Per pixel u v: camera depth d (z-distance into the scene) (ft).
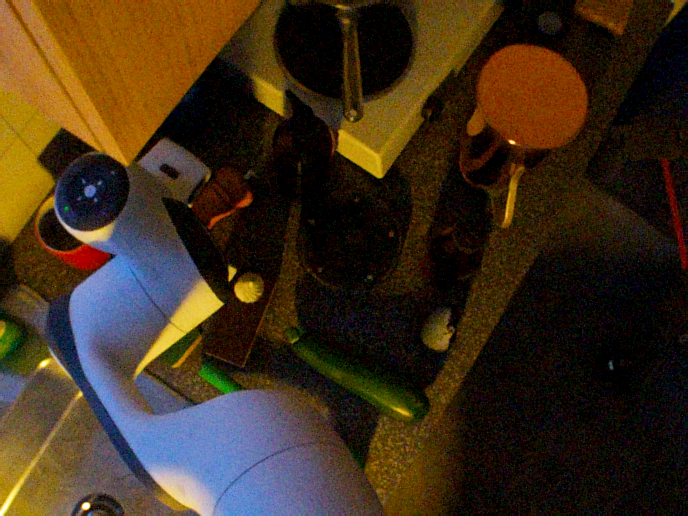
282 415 1.515
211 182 2.899
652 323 5.417
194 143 3.079
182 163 2.347
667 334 5.192
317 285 3.009
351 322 2.993
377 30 2.970
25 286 2.870
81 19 0.909
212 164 3.068
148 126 1.313
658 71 6.852
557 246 6.348
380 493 2.866
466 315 3.048
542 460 5.954
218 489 1.439
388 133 2.913
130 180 1.858
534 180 3.206
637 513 5.942
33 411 2.978
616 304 6.298
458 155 3.191
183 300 1.974
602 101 3.330
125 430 1.696
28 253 2.908
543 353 6.139
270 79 2.910
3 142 2.472
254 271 2.857
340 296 3.010
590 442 6.026
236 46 2.926
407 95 2.957
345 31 2.713
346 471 1.453
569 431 6.026
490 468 5.897
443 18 3.052
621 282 6.345
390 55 2.951
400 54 2.957
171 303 1.964
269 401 1.551
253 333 2.807
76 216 1.831
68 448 3.264
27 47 0.966
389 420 2.928
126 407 1.750
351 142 2.915
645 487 5.995
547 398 6.064
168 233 1.947
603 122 3.307
